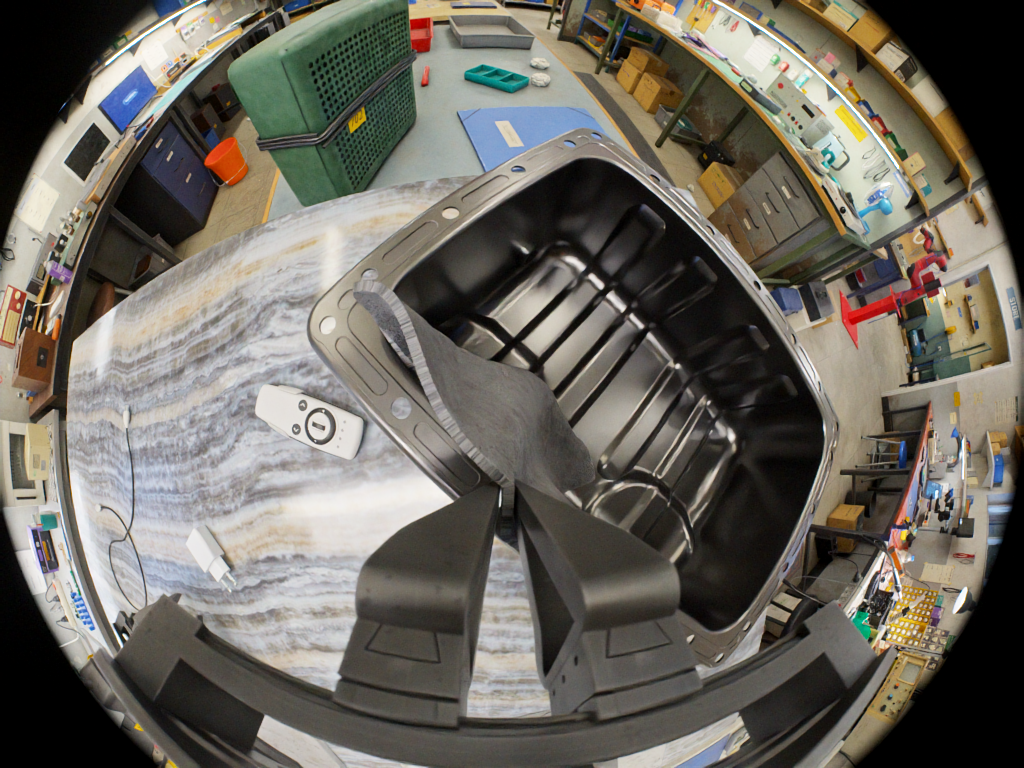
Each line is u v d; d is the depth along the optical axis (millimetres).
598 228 245
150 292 224
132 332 210
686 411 286
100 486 150
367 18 162
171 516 187
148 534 169
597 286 289
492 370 172
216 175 1066
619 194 199
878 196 484
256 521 213
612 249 247
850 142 523
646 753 179
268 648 179
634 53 1422
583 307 284
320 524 225
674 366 286
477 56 556
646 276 247
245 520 210
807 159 671
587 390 270
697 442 276
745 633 124
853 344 1688
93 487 143
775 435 226
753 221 1119
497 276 253
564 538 61
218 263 250
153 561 161
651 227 198
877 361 1810
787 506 168
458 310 243
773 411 221
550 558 60
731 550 191
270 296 254
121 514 158
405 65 302
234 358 237
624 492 254
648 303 265
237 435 225
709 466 279
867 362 1724
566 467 252
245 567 199
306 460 234
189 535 189
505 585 237
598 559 50
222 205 1139
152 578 153
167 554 173
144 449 192
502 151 459
